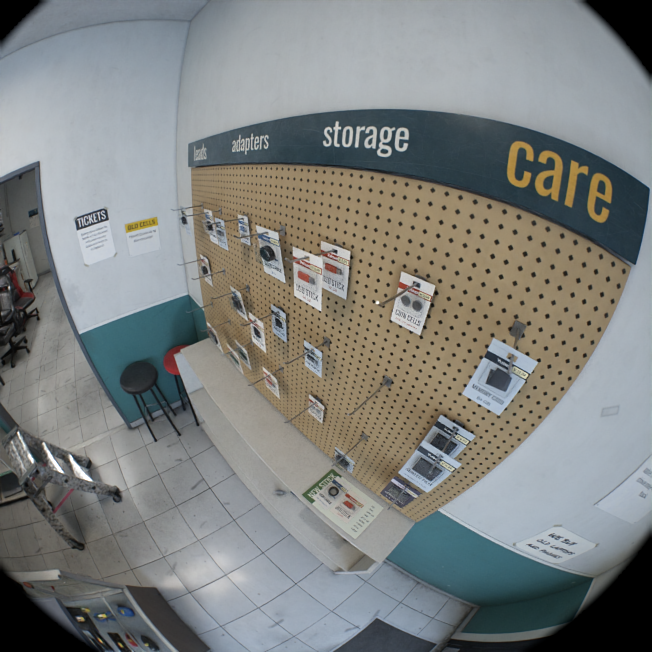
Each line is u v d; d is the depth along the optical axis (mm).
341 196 510
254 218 767
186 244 1428
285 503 1035
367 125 389
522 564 326
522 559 332
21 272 3020
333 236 564
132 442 1563
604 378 219
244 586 816
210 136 795
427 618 541
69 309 1074
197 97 861
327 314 663
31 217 3283
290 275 724
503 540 405
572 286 243
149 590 542
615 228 154
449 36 219
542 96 175
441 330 443
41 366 1896
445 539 598
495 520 430
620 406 184
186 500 1281
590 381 244
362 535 646
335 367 710
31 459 573
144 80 812
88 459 1223
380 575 917
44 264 4023
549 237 254
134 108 877
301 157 529
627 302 173
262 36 483
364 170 471
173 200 1338
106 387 1418
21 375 1648
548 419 317
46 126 538
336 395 750
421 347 487
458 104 287
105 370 1381
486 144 264
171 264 1511
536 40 112
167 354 1658
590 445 233
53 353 2136
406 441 592
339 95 433
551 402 296
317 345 737
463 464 470
